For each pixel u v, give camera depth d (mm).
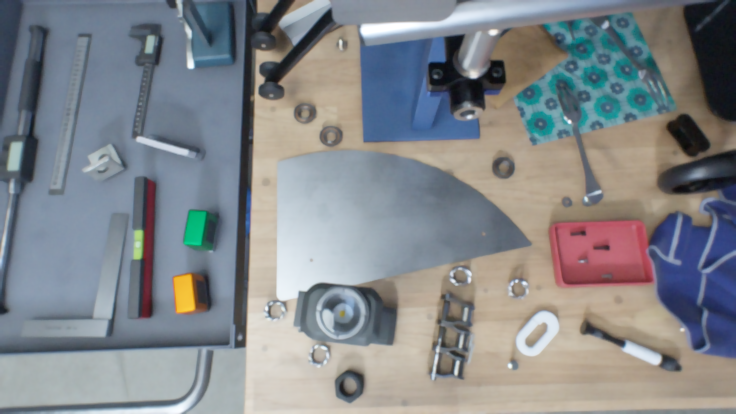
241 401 1458
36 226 795
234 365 1486
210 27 865
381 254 672
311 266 668
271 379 630
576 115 717
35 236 790
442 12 303
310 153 717
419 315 653
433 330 647
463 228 683
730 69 731
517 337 637
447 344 642
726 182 610
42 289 767
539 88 746
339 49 759
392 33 324
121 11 908
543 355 639
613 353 640
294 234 680
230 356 1493
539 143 721
